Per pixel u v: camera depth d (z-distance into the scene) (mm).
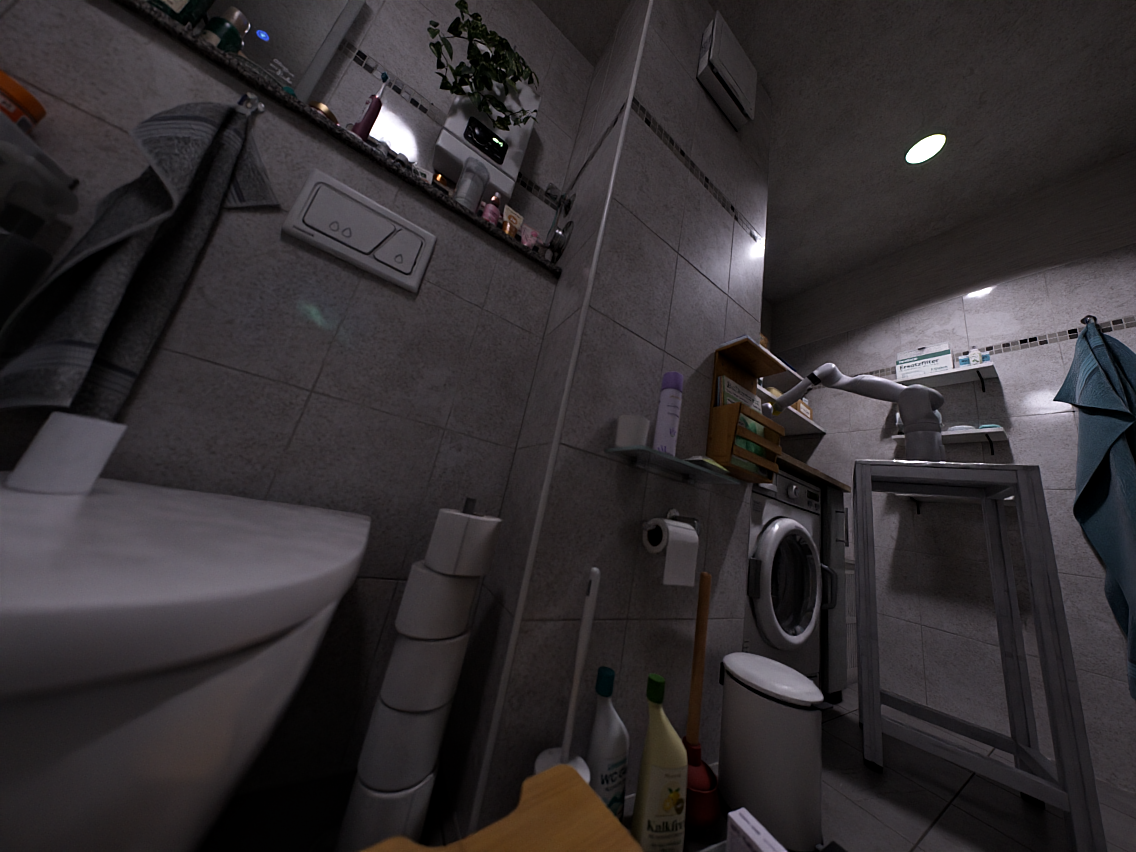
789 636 1067
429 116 1018
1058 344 1405
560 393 694
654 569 752
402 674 478
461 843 329
